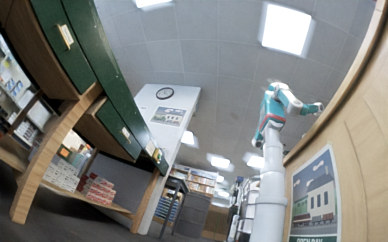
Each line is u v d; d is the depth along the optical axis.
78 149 4.159
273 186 0.542
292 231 0.560
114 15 1.528
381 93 0.164
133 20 1.599
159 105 2.257
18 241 0.132
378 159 0.180
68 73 0.352
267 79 1.886
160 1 1.310
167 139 1.847
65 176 0.554
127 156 0.867
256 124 2.770
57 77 0.359
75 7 0.253
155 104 2.285
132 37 1.869
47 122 1.860
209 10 1.317
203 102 2.740
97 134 0.716
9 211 0.191
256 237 0.447
